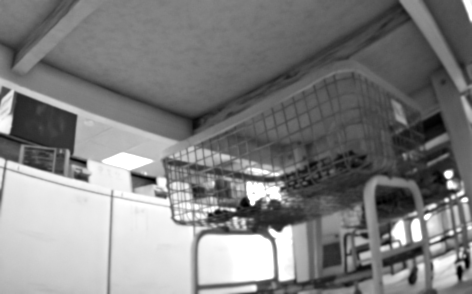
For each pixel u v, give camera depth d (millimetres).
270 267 2736
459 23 949
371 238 565
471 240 2451
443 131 1553
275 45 1010
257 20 933
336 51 994
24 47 974
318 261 1334
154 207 2372
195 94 1201
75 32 974
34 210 1872
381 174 719
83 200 2096
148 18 930
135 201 2317
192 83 1151
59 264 1761
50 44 903
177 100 1231
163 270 2115
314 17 924
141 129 1178
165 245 2243
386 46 1025
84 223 2009
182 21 937
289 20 933
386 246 3218
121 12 915
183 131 1285
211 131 963
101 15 924
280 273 2760
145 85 1160
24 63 968
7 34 986
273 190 3312
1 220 1720
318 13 913
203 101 1237
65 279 1724
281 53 1038
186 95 1206
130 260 2032
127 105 1194
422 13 761
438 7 893
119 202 2237
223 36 980
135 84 1157
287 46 1014
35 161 2315
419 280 1491
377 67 1112
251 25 947
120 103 1181
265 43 1003
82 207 2064
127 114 1175
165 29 960
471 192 840
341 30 964
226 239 2573
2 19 941
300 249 1271
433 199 1293
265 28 956
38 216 1865
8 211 1775
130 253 2062
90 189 2166
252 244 2696
